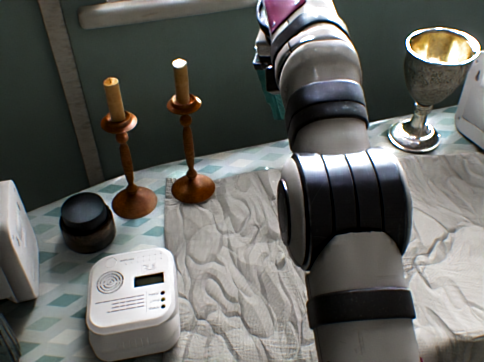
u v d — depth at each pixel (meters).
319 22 0.366
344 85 0.336
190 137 0.680
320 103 0.331
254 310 0.610
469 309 0.612
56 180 0.921
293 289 0.629
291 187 0.312
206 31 0.809
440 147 0.803
